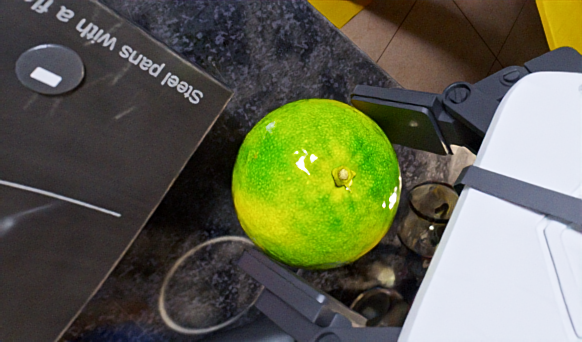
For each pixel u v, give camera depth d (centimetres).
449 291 7.2
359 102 14.9
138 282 24.8
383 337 8.2
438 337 6.6
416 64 152.5
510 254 7.2
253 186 11.6
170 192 25.4
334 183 11.7
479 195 8.5
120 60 17.5
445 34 160.2
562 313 6.2
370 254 38.5
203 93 20.2
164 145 19.3
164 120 19.1
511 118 9.7
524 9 194.6
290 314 10.1
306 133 12.1
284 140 11.9
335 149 12.0
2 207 15.6
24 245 16.2
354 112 13.8
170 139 19.5
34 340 17.1
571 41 52.1
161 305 26.0
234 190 12.4
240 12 26.8
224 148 27.5
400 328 8.3
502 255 7.3
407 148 39.3
